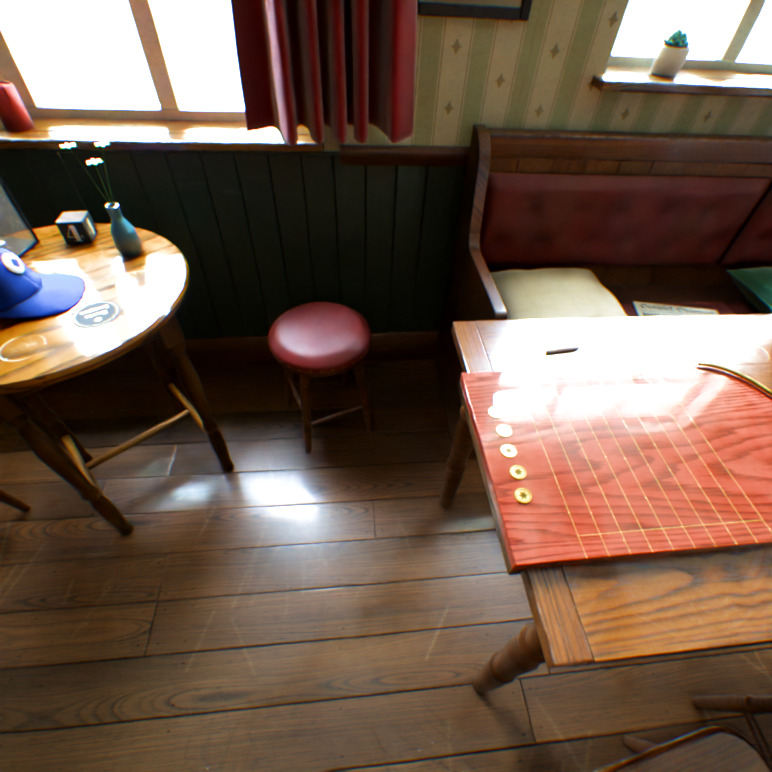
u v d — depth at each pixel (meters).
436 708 1.068
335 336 1.306
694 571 0.590
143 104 1.243
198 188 1.298
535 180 1.279
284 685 1.085
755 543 0.603
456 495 1.474
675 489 0.655
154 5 1.088
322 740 1.015
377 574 1.284
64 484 1.429
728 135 1.282
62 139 1.111
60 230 1.043
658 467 0.681
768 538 0.607
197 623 1.170
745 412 0.770
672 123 1.287
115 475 1.461
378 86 1.082
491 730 1.043
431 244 1.517
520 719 1.060
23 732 0.996
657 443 0.713
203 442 1.574
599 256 1.488
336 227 1.438
